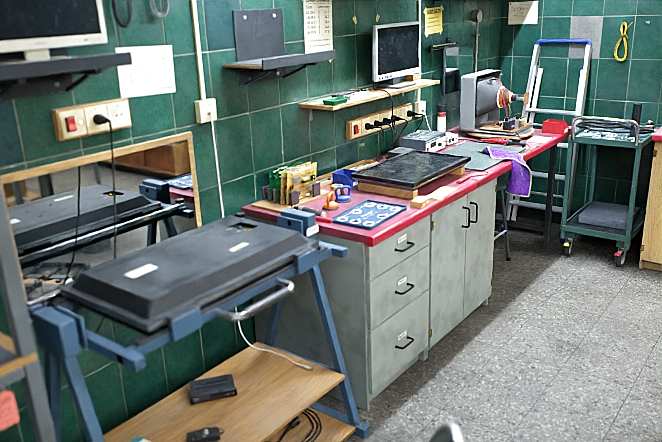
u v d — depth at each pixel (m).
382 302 2.606
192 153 2.524
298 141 3.043
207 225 2.286
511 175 3.394
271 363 2.595
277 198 2.816
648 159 4.253
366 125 3.387
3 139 1.943
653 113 4.156
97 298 1.840
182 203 2.527
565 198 4.047
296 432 2.524
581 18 4.261
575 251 4.249
